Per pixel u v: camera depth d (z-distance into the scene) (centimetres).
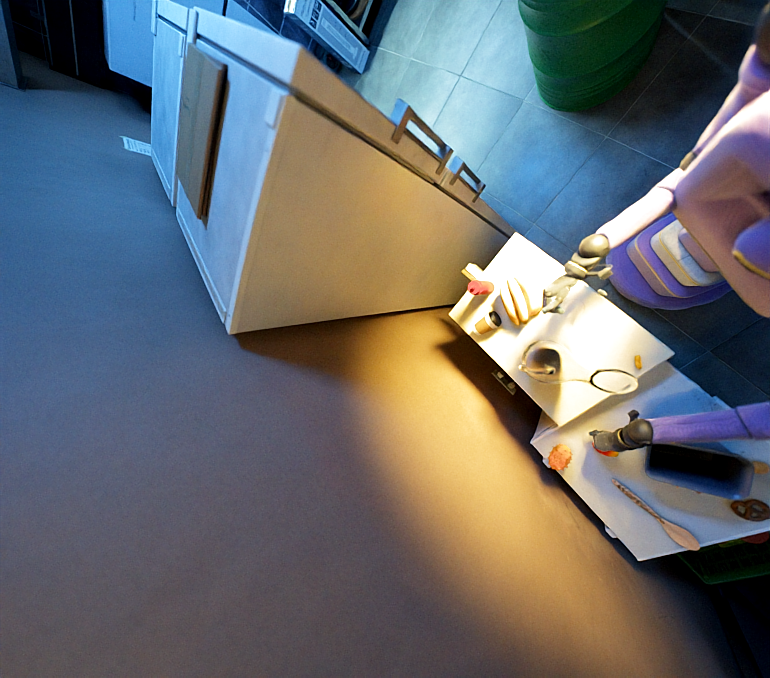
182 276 78.9
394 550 53.1
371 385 88.4
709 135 43.0
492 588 56.6
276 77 39.4
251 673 31.5
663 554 75.3
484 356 156.8
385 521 56.9
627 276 120.9
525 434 115.4
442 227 98.8
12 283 50.3
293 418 64.6
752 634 90.2
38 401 40.0
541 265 83.7
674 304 111.4
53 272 57.0
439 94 186.7
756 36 29.1
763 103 27.2
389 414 82.7
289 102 38.8
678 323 121.9
